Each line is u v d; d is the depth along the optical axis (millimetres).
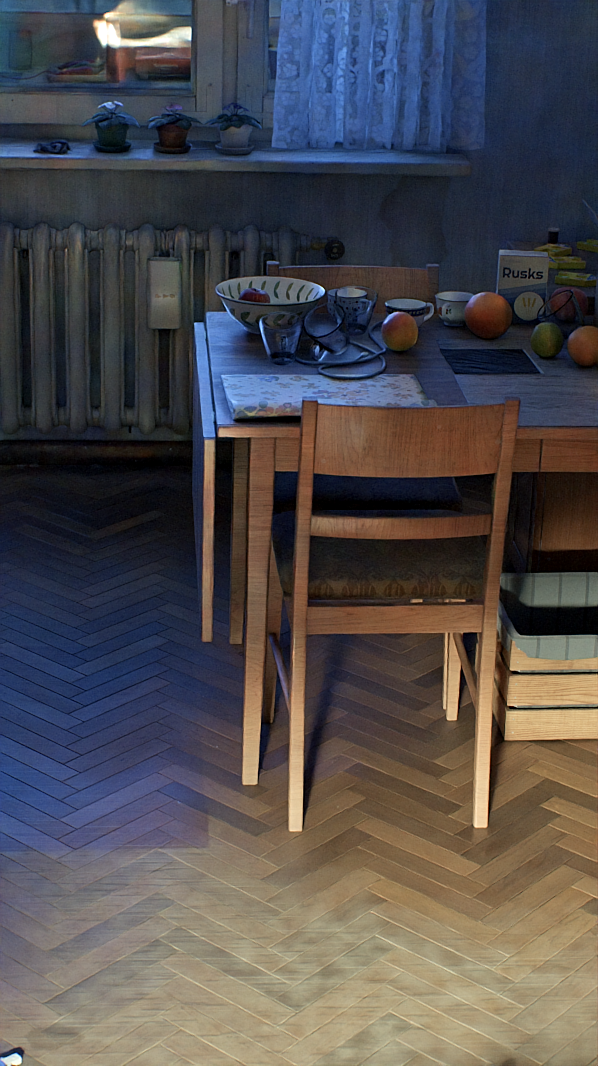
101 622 4501
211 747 3939
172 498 5286
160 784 3788
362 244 5360
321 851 3569
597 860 3568
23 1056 2972
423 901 3419
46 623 4487
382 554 3677
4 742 3932
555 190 5345
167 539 5002
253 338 4021
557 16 5175
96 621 4506
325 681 4242
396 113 4999
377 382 3741
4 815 3657
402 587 3567
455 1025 3080
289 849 3572
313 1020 3081
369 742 3980
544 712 3982
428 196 5325
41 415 5286
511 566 4899
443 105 5100
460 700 4174
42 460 5503
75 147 5207
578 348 3851
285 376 3760
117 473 5461
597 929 3351
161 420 5364
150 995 3131
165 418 5363
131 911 3361
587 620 4269
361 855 3560
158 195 5270
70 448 5496
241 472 4251
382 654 4382
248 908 3382
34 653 4333
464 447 3381
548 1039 3052
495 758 3930
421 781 3831
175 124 5110
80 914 3348
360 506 3955
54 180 5234
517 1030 3072
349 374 3798
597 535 4532
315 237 5239
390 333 3919
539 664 3941
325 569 3594
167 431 5513
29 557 4860
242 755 3793
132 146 5239
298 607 3519
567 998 3157
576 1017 3109
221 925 3329
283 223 5322
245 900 3406
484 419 3359
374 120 4995
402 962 3241
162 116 5133
